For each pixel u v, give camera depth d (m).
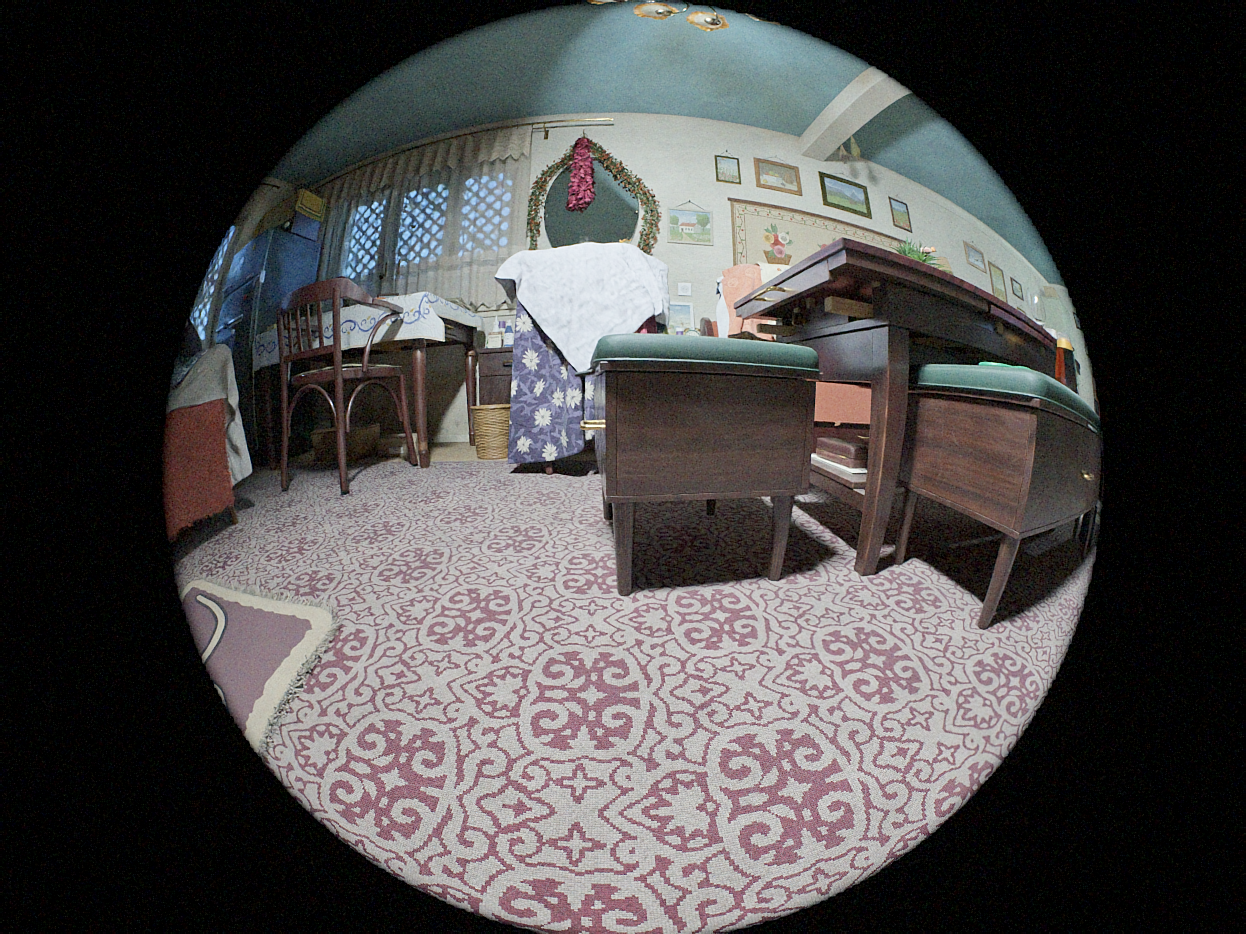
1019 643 0.335
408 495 1.159
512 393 1.381
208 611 0.330
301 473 1.444
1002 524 0.385
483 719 0.342
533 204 2.082
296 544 0.704
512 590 0.627
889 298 0.523
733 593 0.625
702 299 2.281
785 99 1.522
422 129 1.698
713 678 0.422
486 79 1.318
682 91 1.620
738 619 0.547
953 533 0.805
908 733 0.277
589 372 0.693
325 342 1.359
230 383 0.703
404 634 0.469
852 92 1.125
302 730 0.240
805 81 1.251
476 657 0.446
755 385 0.554
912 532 0.840
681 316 2.271
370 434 1.889
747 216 2.148
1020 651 0.317
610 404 0.533
